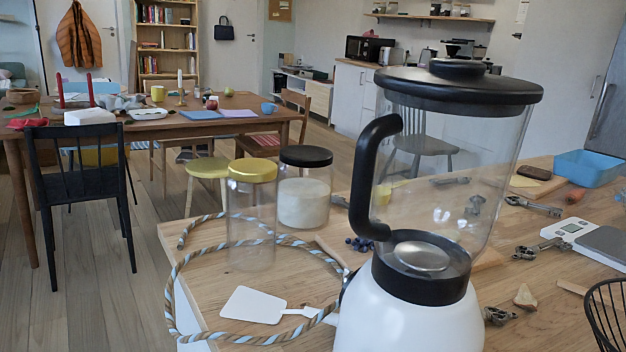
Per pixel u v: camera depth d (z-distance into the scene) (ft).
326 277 2.274
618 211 3.452
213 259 2.363
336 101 16.411
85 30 16.768
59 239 7.874
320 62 19.999
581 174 3.943
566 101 8.556
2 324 5.728
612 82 7.647
